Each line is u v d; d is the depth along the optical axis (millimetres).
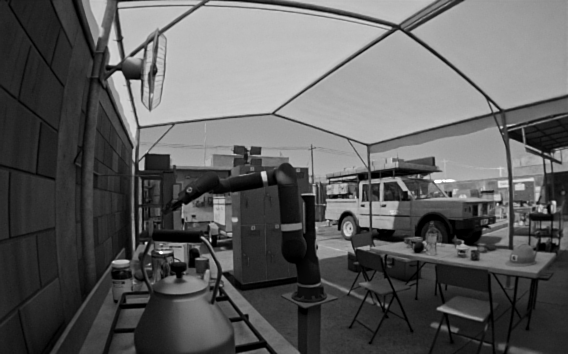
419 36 2181
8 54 474
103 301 923
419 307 2769
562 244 4281
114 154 2372
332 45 2418
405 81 2977
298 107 4349
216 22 1739
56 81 849
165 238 442
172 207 1340
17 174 604
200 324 391
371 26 2132
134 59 1175
